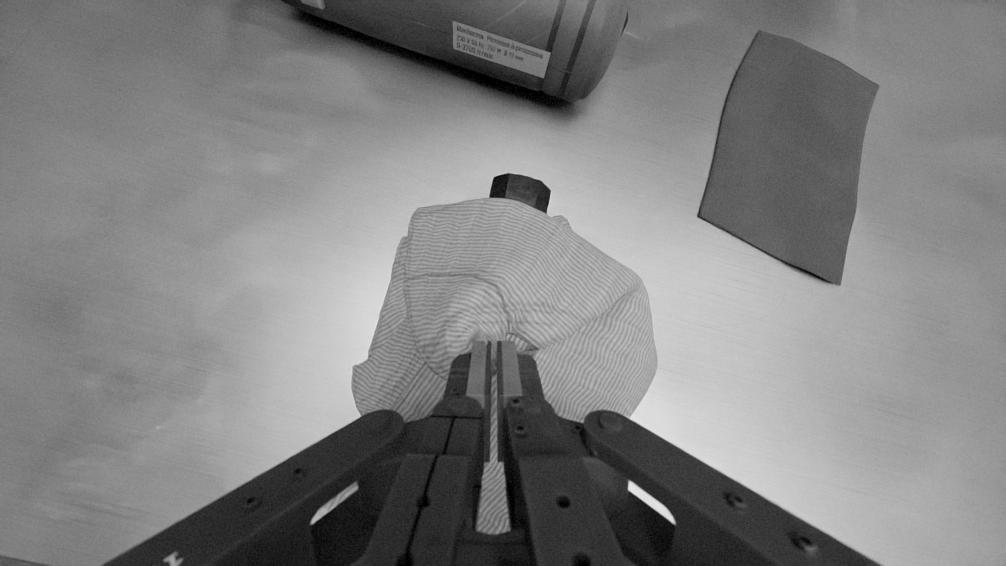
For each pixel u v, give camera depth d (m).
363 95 0.216
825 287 0.219
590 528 0.050
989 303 0.228
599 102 0.232
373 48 0.224
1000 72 0.277
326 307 0.186
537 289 0.143
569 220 0.211
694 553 0.061
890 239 0.232
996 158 0.257
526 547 0.054
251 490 0.062
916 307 0.222
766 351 0.205
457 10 0.177
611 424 0.078
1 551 0.150
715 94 0.243
